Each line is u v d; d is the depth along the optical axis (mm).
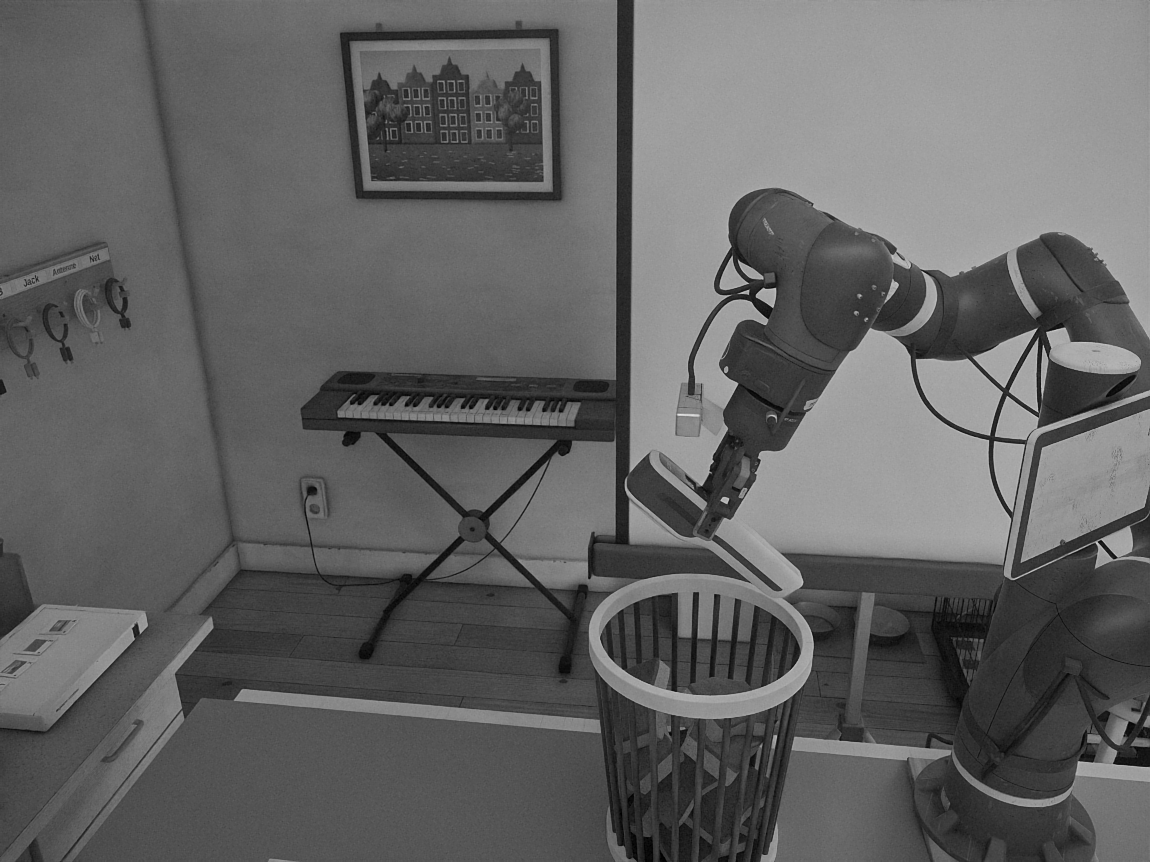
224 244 2977
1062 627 993
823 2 1469
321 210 2893
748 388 966
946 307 1182
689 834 1126
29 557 2357
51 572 2440
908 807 1225
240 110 2811
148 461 2852
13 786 1406
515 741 1351
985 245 1573
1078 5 1425
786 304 920
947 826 1151
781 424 911
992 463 1240
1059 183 1522
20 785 1408
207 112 2827
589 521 3175
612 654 1156
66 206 2443
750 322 964
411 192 2815
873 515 1783
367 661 2905
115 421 2683
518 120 2705
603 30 2594
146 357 2821
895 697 2714
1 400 2242
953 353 1235
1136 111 1468
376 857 1162
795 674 1002
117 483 2704
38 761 1454
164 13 2735
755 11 1487
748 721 986
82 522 2556
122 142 2665
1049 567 1013
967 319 1197
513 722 1393
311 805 1243
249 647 2981
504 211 2819
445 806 1238
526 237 2839
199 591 3141
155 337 2863
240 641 3011
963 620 3066
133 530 2790
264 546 3368
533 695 2744
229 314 3066
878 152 1541
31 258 2323
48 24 2351
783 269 928
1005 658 1053
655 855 1088
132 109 2705
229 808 1240
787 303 919
